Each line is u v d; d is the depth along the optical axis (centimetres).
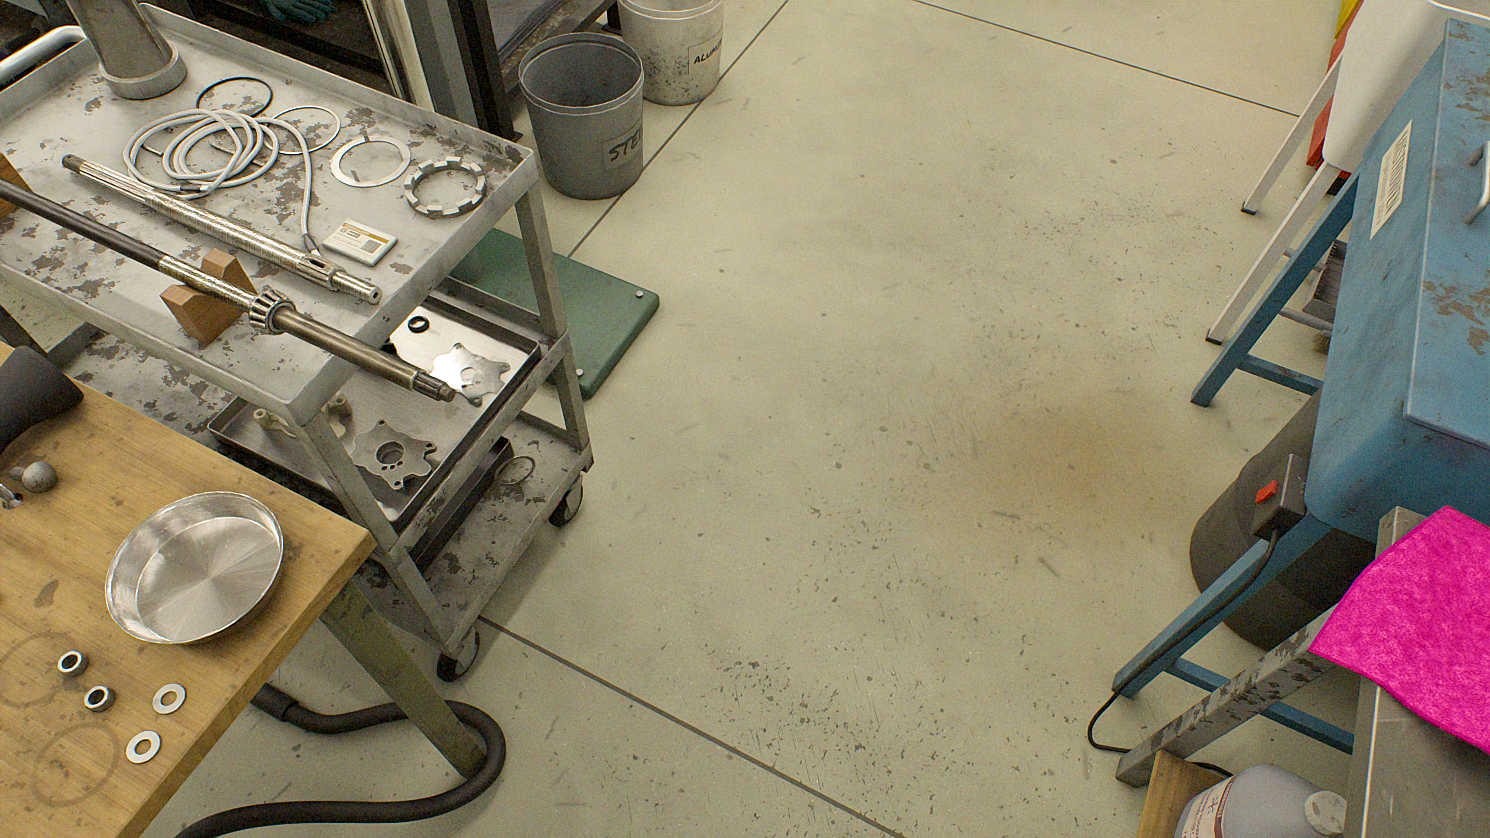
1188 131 263.9
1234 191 250.1
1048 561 185.5
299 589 86.8
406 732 162.3
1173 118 267.0
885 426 202.6
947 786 160.4
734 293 223.0
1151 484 196.5
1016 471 197.2
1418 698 83.7
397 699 121.4
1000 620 178.0
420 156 121.1
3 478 92.3
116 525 89.8
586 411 202.1
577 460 171.3
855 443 199.8
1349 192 157.8
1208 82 277.3
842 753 162.9
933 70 275.9
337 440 104.4
